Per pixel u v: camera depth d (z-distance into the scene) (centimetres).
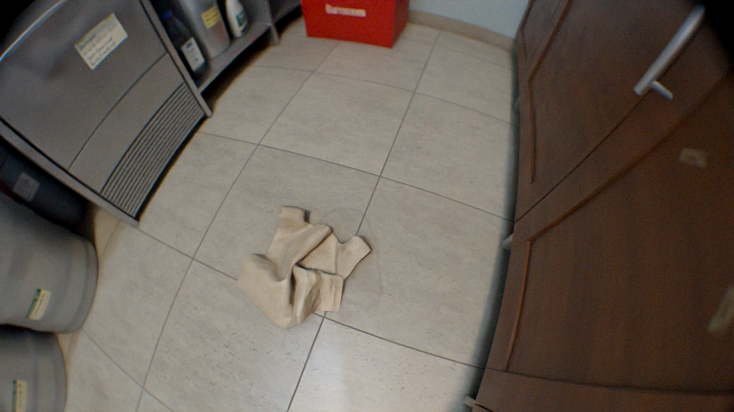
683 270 12.8
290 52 95.5
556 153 43.4
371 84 86.0
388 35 89.5
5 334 32.2
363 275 62.5
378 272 62.8
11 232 30.6
